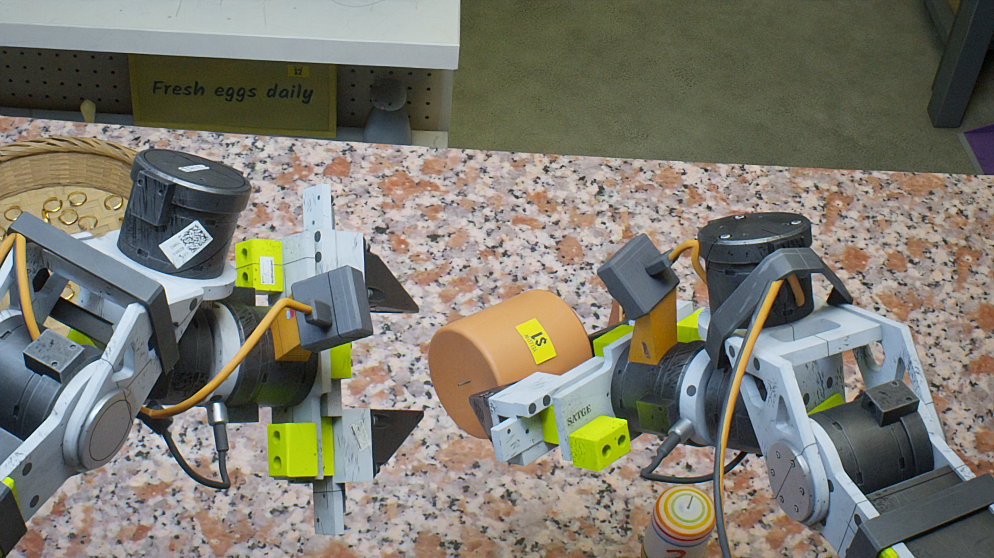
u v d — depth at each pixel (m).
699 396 0.708
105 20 1.421
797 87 2.723
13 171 1.306
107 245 0.651
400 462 1.085
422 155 1.393
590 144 2.553
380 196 1.341
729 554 0.564
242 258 0.750
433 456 1.092
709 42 2.832
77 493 1.035
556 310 0.849
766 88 2.716
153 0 1.455
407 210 1.327
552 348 0.828
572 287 1.255
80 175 1.319
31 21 1.413
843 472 0.583
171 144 1.384
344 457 0.712
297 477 0.706
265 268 0.743
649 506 1.059
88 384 0.563
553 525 1.041
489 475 1.079
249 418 0.692
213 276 0.655
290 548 1.011
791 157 2.548
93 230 1.274
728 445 0.701
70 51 1.745
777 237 0.666
